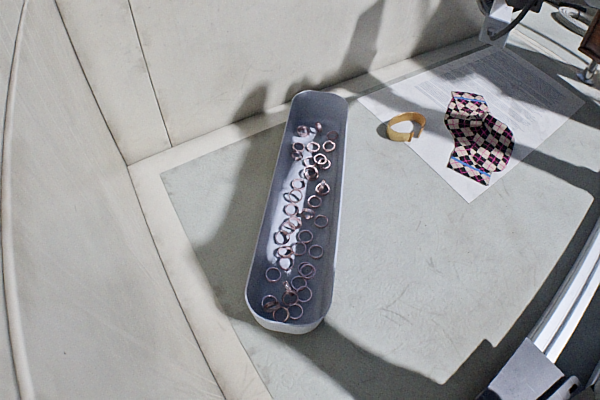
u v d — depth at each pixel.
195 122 0.609
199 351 0.371
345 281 0.449
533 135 0.639
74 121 0.251
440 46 0.865
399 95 0.716
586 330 0.370
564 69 0.831
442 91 0.730
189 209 0.527
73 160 0.199
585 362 0.340
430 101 0.705
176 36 0.479
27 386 0.056
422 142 0.622
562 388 0.283
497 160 0.587
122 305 0.166
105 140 0.418
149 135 0.572
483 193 0.543
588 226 0.486
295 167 0.581
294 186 0.547
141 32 0.445
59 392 0.066
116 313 0.148
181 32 0.479
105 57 0.439
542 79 0.785
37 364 0.064
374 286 0.443
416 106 0.692
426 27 0.777
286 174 0.568
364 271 0.458
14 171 0.102
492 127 0.641
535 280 0.431
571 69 0.837
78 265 0.129
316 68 0.679
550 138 0.635
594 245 0.419
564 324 0.349
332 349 0.388
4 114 0.111
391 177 0.568
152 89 0.517
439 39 0.841
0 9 0.135
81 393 0.076
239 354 0.385
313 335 0.400
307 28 0.598
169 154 0.605
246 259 0.472
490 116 0.645
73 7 0.370
